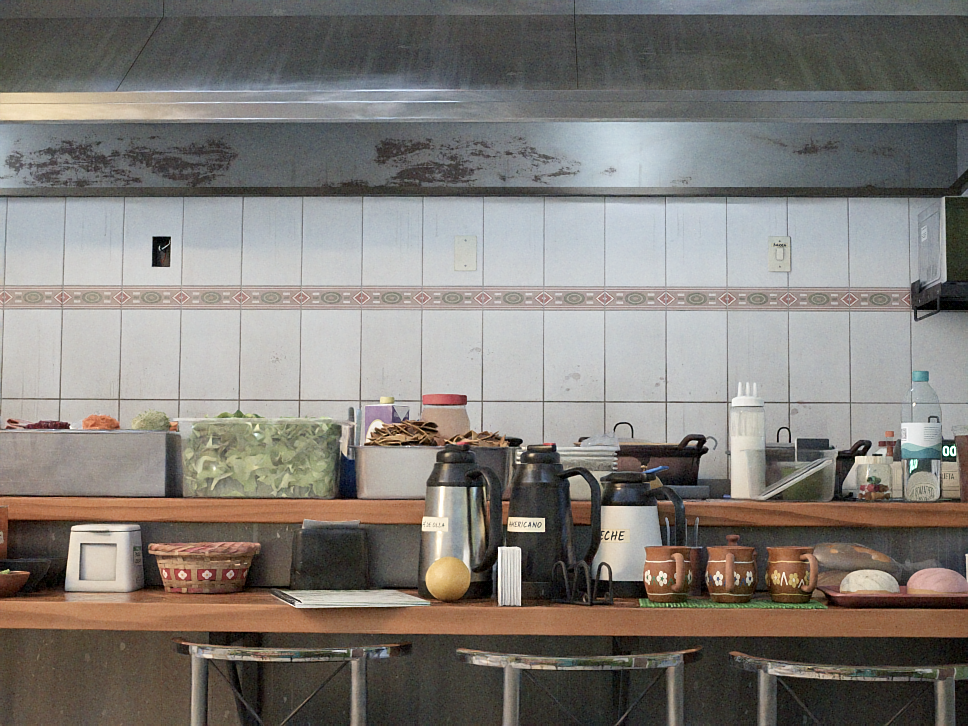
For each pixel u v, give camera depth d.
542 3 4.920
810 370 5.157
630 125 5.230
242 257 5.245
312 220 5.246
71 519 2.937
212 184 5.259
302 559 2.819
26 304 5.255
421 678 2.922
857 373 5.151
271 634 2.937
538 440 5.167
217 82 4.456
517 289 5.207
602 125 5.233
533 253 5.214
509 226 5.224
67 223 5.271
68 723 2.937
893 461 3.163
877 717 2.892
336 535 2.837
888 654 2.900
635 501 2.764
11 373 5.239
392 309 5.216
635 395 5.168
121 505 2.935
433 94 4.378
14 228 5.276
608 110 4.351
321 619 2.550
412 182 5.238
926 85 4.371
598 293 5.198
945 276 4.776
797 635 2.524
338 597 2.631
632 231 5.210
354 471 3.212
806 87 4.365
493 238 5.223
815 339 5.164
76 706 2.939
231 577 2.796
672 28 4.793
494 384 5.186
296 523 2.927
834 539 2.919
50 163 5.282
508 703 2.370
